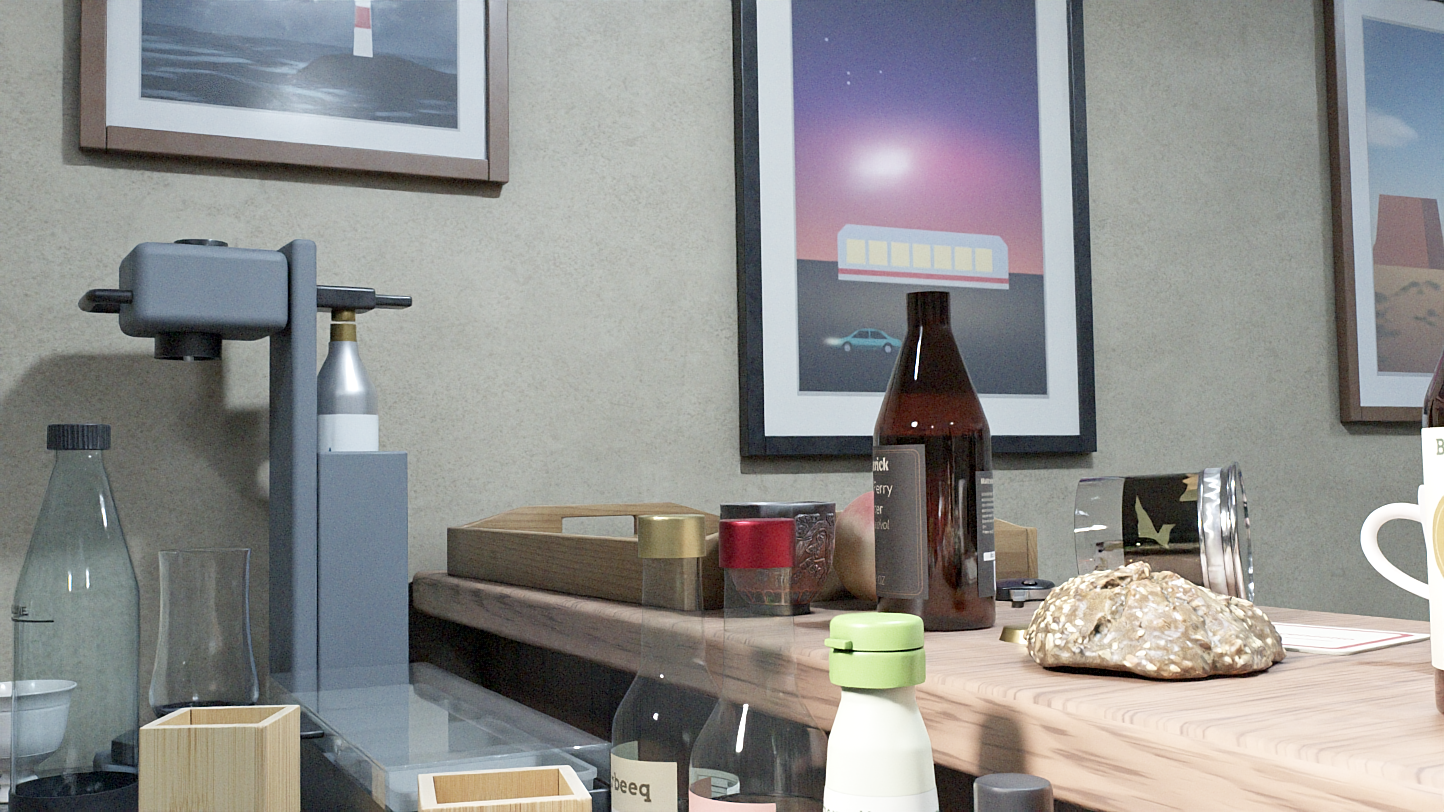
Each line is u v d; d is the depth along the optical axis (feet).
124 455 4.147
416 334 4.569
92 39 4.112
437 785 2.077
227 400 4.288
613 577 3.292
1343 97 6.590
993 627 2.601
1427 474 1.616
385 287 4.531
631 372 4.911
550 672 4.022
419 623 4.519
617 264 4.910
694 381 5.021
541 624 3.422
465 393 4.632
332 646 3.868
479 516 4.630
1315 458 6.459
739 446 5.090
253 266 3.802
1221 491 2.618
